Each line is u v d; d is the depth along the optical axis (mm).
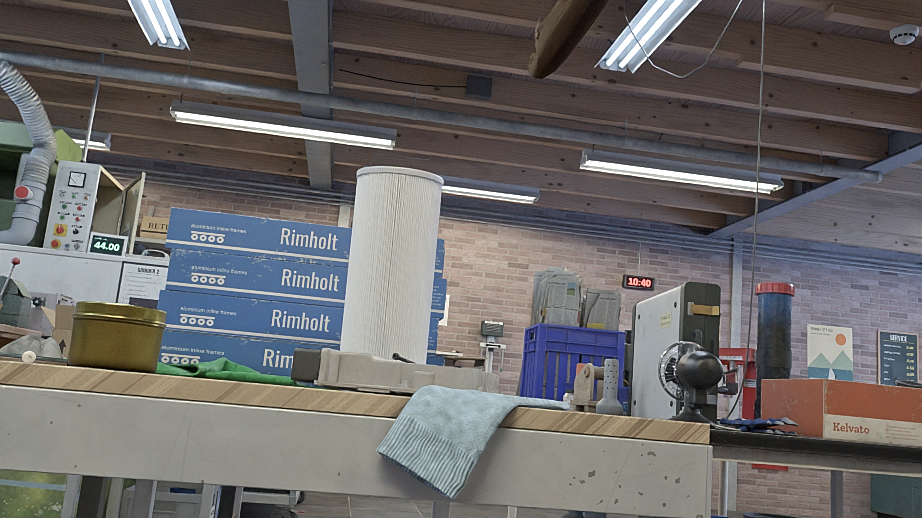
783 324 2703
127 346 693
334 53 5129
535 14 4076
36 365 516
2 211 4944
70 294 4499
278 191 7555
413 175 1099
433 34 4614
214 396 530
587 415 566
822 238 8113
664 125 5405
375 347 1074
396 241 1086
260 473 525
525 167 6547
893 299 8422
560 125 5936
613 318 3582
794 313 8219
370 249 1092
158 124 6670
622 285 7959
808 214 7468
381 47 4552
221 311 1428
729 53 4231
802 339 8184
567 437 560
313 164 6899
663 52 4722
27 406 510
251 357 1304
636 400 2770
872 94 5002
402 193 1093
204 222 1449
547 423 561
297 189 7578
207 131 6724
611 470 561
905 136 5486
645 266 8051
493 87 5259
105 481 1591
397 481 537
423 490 539
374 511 5580
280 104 5631
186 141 6683
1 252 4480
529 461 553
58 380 517
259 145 6772
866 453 2098
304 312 1450
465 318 7682
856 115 4959
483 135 5861
